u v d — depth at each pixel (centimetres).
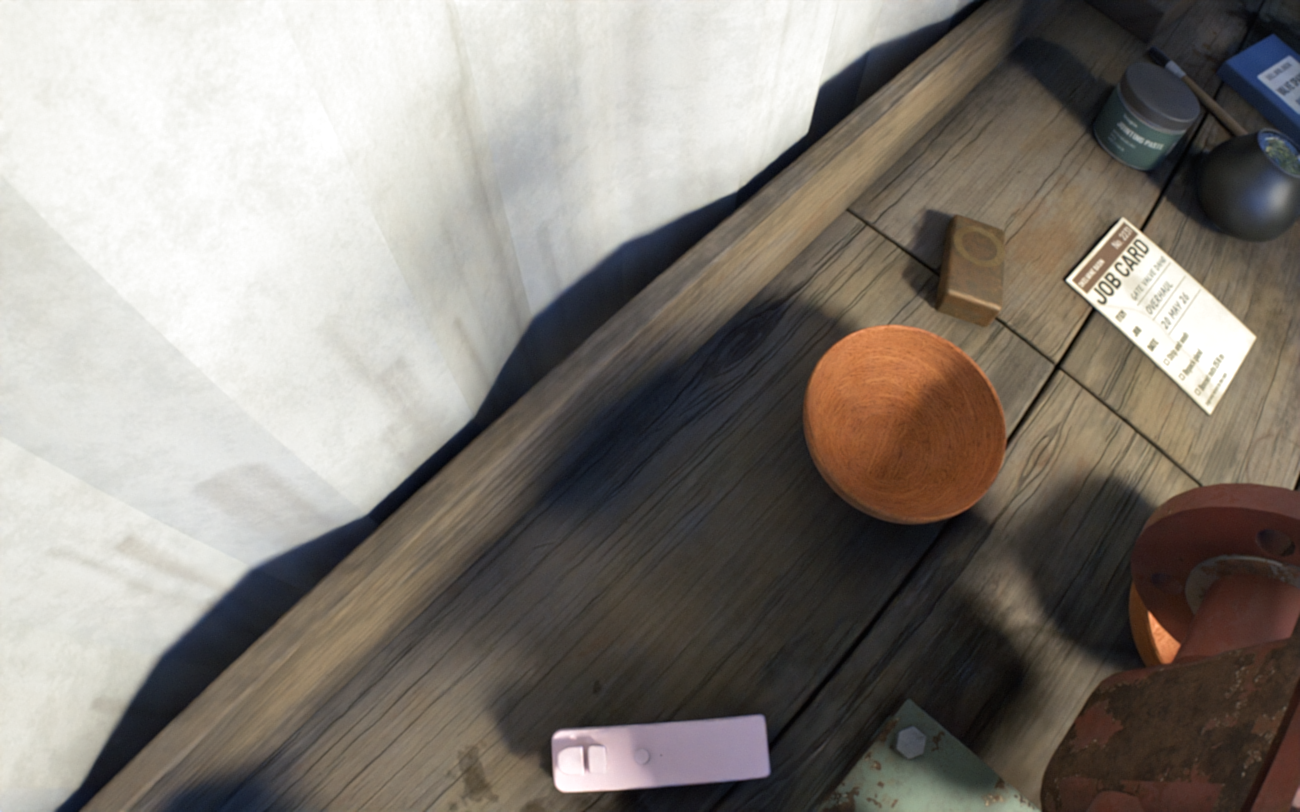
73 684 26.3
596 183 36.5
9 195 12.2
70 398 18.3
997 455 38.0
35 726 24.2
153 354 18.4
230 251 18.1
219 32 13.8
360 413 28.0
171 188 15.4
